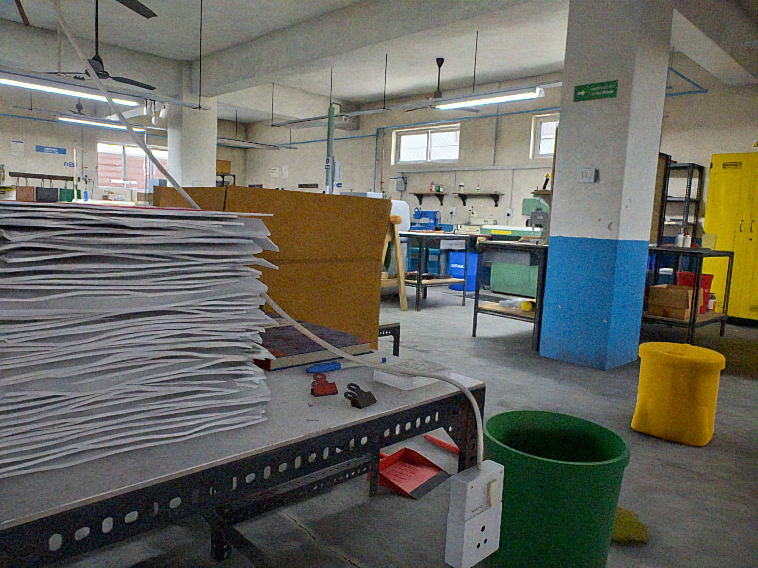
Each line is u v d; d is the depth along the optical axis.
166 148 12.240
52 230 0.475
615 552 1.633
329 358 0.892
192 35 6.815
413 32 4.985
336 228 1.670
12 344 0.451
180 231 0.544
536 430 1.580
